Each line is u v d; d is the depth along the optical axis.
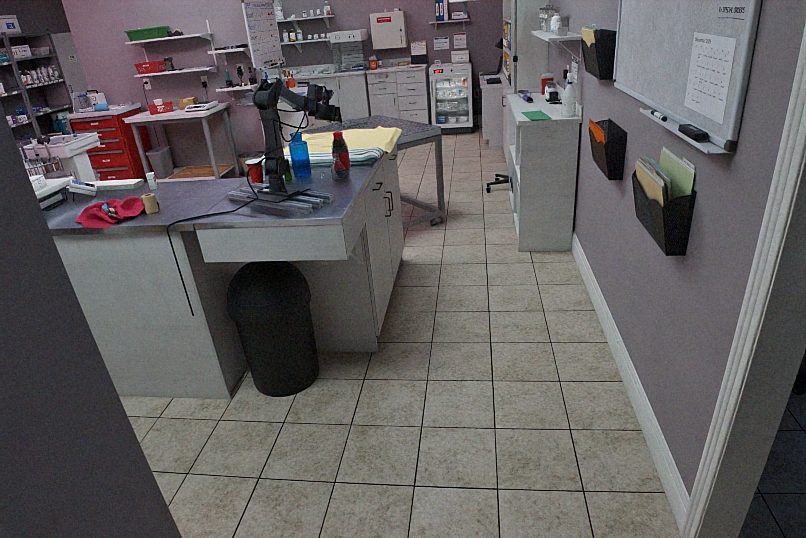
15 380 0.673
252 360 2.370
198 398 2.474
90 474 0.805
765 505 1.700
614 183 2.480
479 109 7.487
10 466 0.659
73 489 0.767
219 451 2.152
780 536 1.593
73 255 2.175
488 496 1.851
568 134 3.239
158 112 5.232
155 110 5.330
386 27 6.877
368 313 2.600
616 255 2.474
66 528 0.749
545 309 2.944
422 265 3.575
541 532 1.702
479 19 6.938
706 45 1.406
